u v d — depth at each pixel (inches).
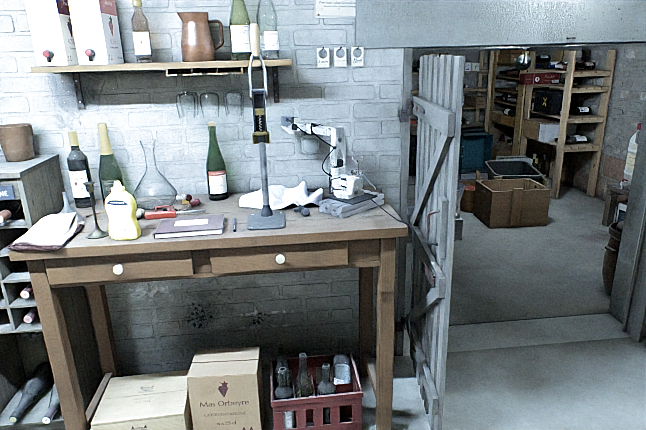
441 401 70.08
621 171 179.13
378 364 72.40
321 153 82.44
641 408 81.14
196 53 69.35
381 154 83.68
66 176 79.20
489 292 120.96
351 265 66.80
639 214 98.97
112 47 68.85
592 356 95.04
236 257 63.85
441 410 70.58
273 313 90.97
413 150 230.37
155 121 77.97
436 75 66.63
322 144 82.00
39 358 87.90
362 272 84.16
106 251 60.96
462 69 55.70
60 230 64.04
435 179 68.29
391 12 76.34
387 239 65.72
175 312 88.70
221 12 74.07
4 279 70.56
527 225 164.21
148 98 76.81
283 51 76.75
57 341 65.34
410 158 231.44
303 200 76.07
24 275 71.70
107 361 84.37
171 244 61.55
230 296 89.01
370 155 83.53
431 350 75.82
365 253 66.46
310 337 93.43
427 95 74.23
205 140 79.71
